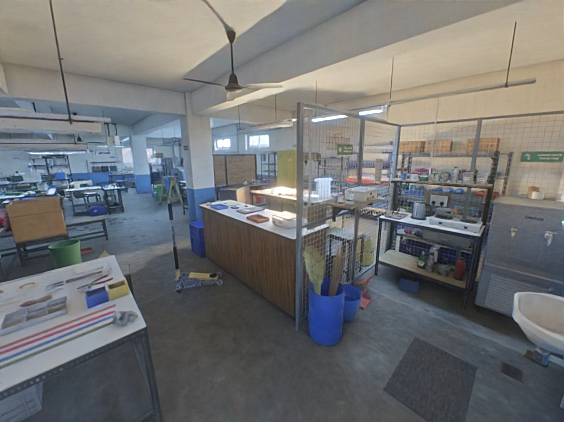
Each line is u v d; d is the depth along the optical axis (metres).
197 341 2.027
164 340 2.038
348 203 1.987
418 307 2.435
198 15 2.220
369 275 3.106
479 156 2.548
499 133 3.876
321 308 1.888
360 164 2.466
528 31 2.506
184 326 2.209
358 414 1.429
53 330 1.161
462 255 3.026
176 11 2.148
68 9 2.057
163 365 1.789
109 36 2.560
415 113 4.779
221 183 6.452
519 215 1.996
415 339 2.004
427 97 2.584
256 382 1.649
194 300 2.612
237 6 2.096
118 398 1.534
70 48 2.808
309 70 2.607
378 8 1.970
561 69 3.260
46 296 1.416
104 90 3.992
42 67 3.361
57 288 1.543
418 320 2.243
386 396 1.534
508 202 2.067
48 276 1.701
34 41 2.599
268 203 6.878
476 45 2.866
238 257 2.832
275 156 7.711
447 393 1.536
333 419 1.404
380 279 3.001
